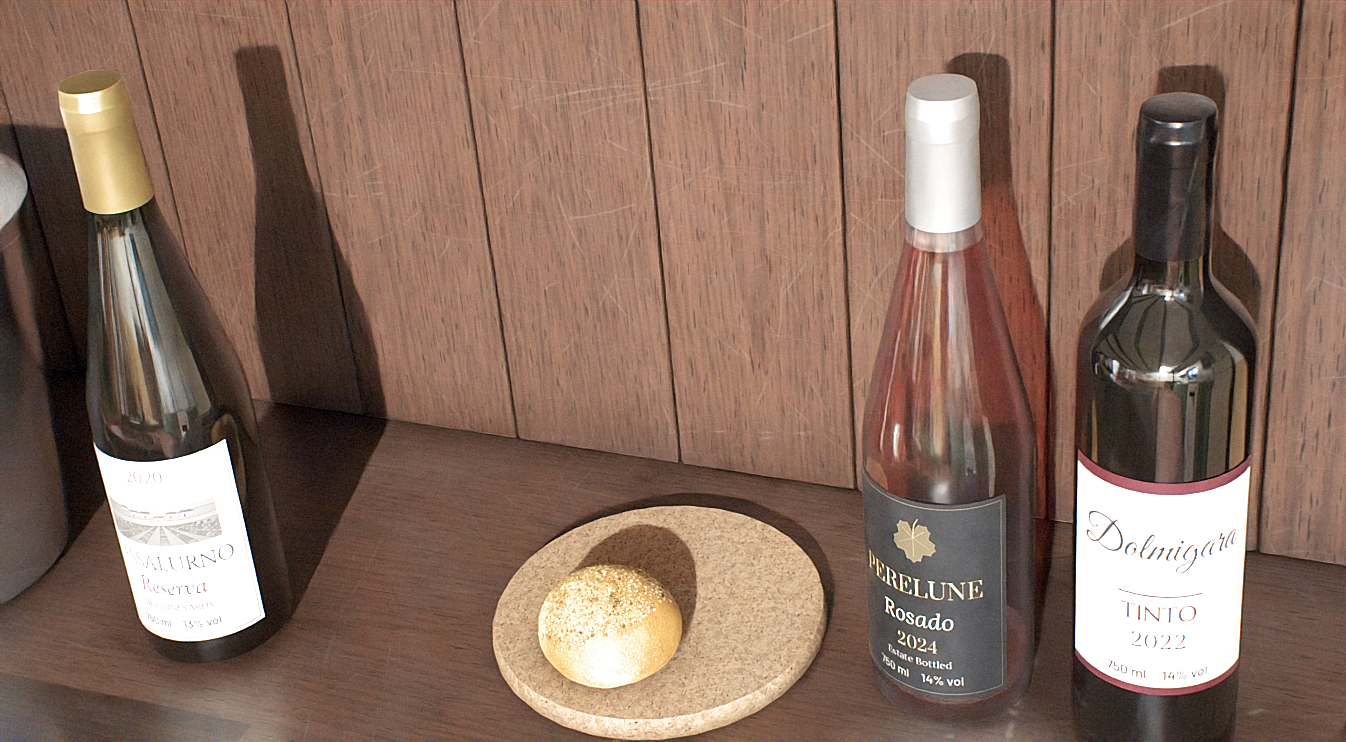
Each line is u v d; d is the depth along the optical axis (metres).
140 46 1.153
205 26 1.128
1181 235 0.775
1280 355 0.964
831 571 1.043
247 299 1.217
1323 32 0.882
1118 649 0.854
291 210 1.169
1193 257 0.780
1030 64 0.941
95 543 1.136
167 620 1.014
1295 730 0.909
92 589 1.097
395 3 1.068
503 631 1.006
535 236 1.106
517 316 1.140
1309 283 0.940
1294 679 0.938
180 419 0.958
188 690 1.012
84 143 0.912
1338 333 0.947
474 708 0.976
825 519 1.084
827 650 0.987
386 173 1.127
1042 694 0.944
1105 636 0.857
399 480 1.161
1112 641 0.855
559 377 1.149
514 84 1.063
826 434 1.093
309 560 1.100
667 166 1.049
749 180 1.033
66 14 1.164
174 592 1.002
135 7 1.141
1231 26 0.896
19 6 1.175
